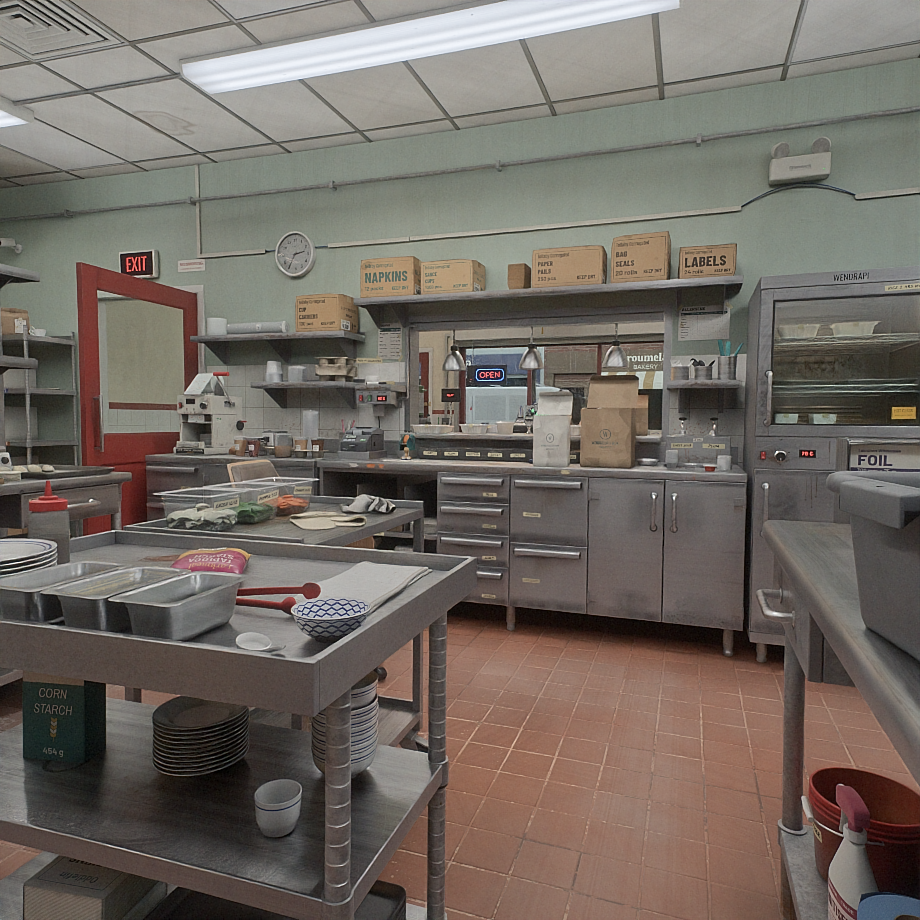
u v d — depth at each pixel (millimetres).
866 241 3573
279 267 4687
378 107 3976
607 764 2268
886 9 3068
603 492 3385
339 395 4635
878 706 618
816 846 1392
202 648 797
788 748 1516
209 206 4905
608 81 3665
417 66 3518
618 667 3140
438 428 4277
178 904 1216
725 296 3800
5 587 937
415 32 3092
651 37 3254
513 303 4203
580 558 3440
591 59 3446
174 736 1151
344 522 1833
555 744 2398
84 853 1011
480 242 4254
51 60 3538
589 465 3519
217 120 4188
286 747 1277
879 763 2315
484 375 8837
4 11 3112
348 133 4334
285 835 1014
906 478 792
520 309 4190
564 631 3659
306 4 3086
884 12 3089
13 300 5564
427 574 1297
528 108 3974
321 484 3950
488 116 4080
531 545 3523
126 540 1589
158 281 5086
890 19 3142
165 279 5064
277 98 3887
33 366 3103
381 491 4211
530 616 3930
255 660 773
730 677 3041
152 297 4555
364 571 1283
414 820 1097
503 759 2291
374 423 4558
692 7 3028
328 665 779
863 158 3562
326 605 965
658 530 3308
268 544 1462
